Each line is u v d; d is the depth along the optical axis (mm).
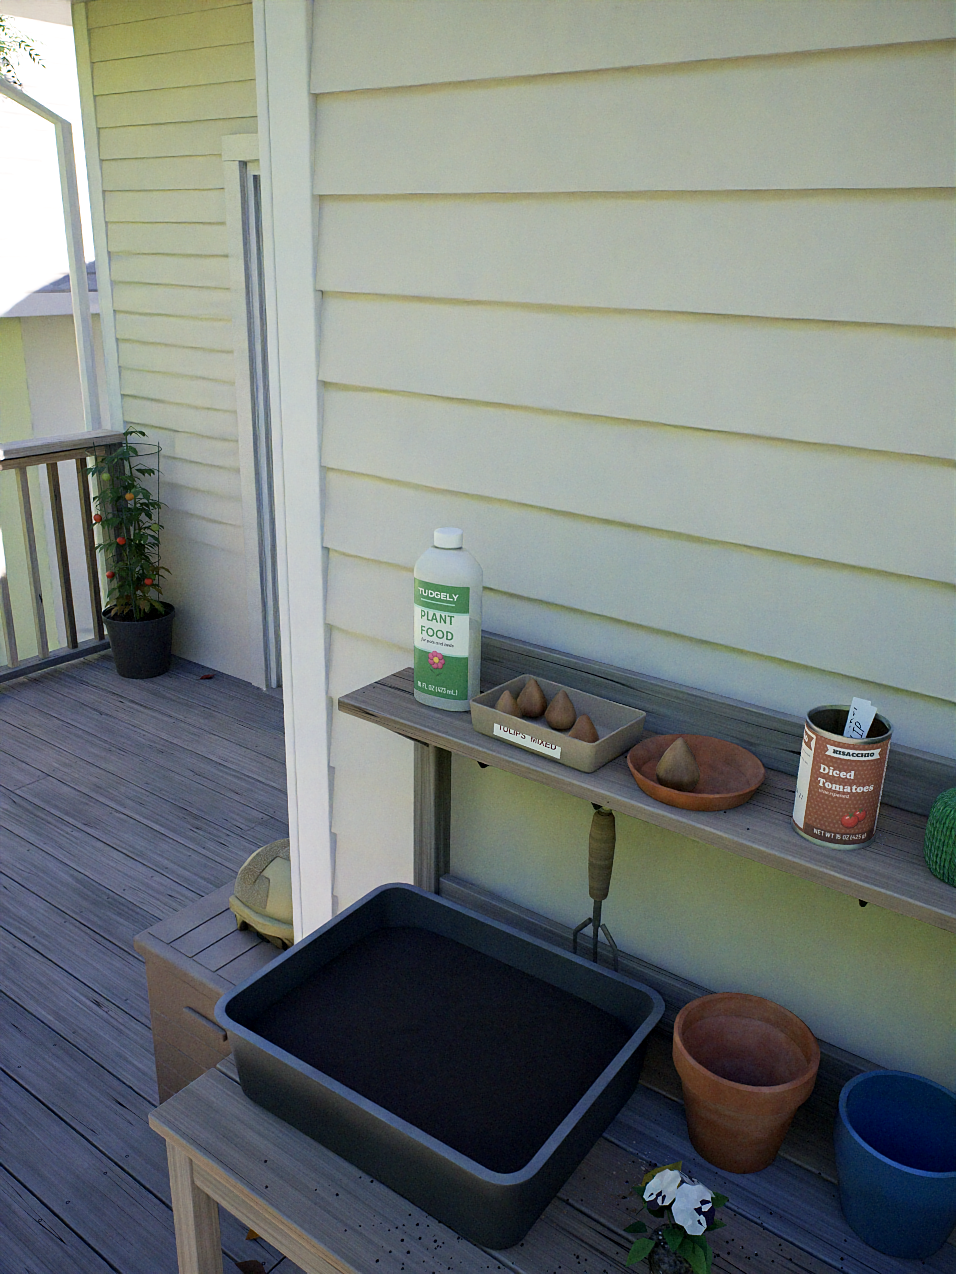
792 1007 1240
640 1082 1249
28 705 4279
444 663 1236
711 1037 1188
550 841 1396
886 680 1066
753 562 1129
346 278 1354
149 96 4008
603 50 1073
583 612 1280
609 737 1116
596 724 1215
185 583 4655
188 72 3847
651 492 1174
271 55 1325
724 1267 1022
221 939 2131
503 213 1201
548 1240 1046
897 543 1027
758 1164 1119
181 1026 2123
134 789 3646
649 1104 1214
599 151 1107
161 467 4548
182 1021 2115
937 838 927
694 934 1302
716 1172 1125
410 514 1401
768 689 1155
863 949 1164
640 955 1355
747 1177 1121
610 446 1195
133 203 4216
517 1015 1222
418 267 1284
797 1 956
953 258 936
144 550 4434
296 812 1701
